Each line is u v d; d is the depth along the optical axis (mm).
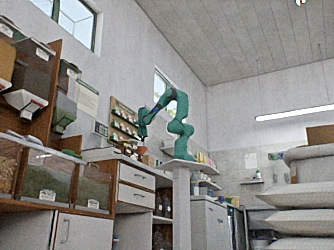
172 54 5348
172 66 5267
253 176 5630
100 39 3571
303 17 4756
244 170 5734
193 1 4443
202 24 4874
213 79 6394
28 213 1880
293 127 5614
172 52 5362
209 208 3843
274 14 4687
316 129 2153
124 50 3970
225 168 5903
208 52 5540
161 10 4606
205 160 5475
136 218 2826
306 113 5595
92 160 2528
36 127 2391
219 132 6205
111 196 2294
